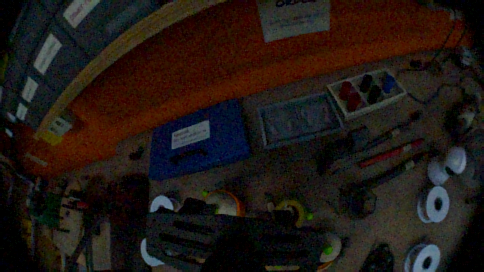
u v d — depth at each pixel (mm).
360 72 385
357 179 270
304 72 428
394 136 277
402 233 180
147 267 274
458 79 239
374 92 297
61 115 336
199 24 282
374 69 375
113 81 343
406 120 280
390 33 312
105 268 363
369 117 320
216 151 352
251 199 319
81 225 348
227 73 400
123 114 451
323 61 399
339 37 335
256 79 431
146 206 367
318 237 109
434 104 259
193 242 121
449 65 272
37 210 337
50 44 93
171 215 111
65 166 718
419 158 220
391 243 181
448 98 242
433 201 157
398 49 358
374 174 261
